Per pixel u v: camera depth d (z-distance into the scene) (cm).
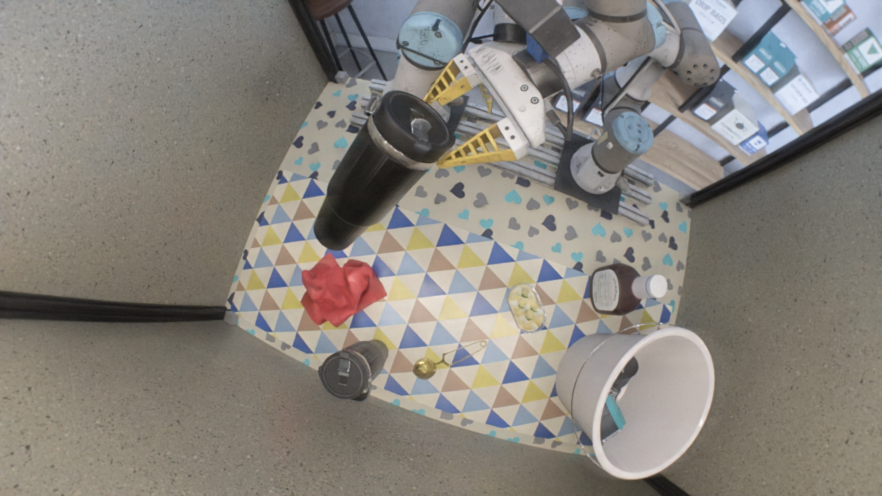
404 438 46.4
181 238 44.9
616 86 48.2
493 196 69.0
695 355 39.0
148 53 22.2
